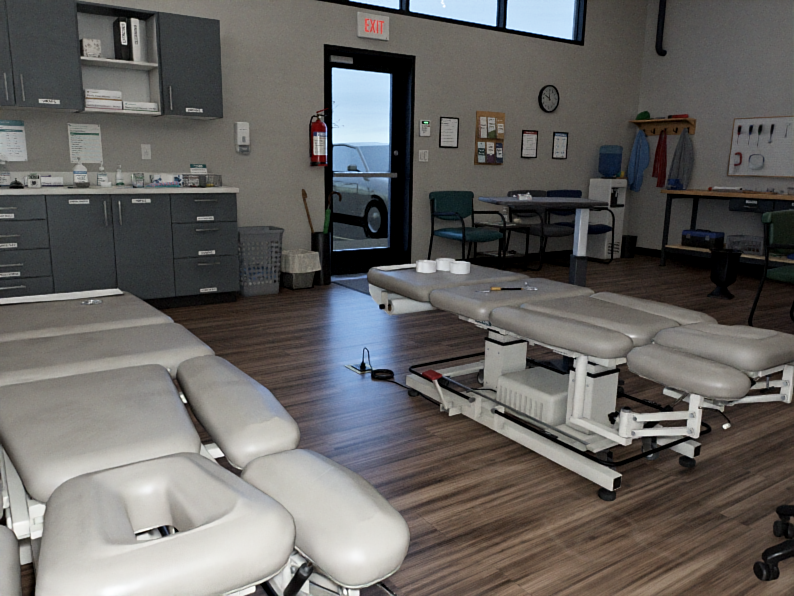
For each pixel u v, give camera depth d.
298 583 1.114
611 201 7.854
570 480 2.330
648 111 8.109
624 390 3.281
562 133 7.546
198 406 1.386
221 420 1.282
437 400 2.959
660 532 2.008
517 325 2.326
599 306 2.486
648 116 7.977
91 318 2.017
